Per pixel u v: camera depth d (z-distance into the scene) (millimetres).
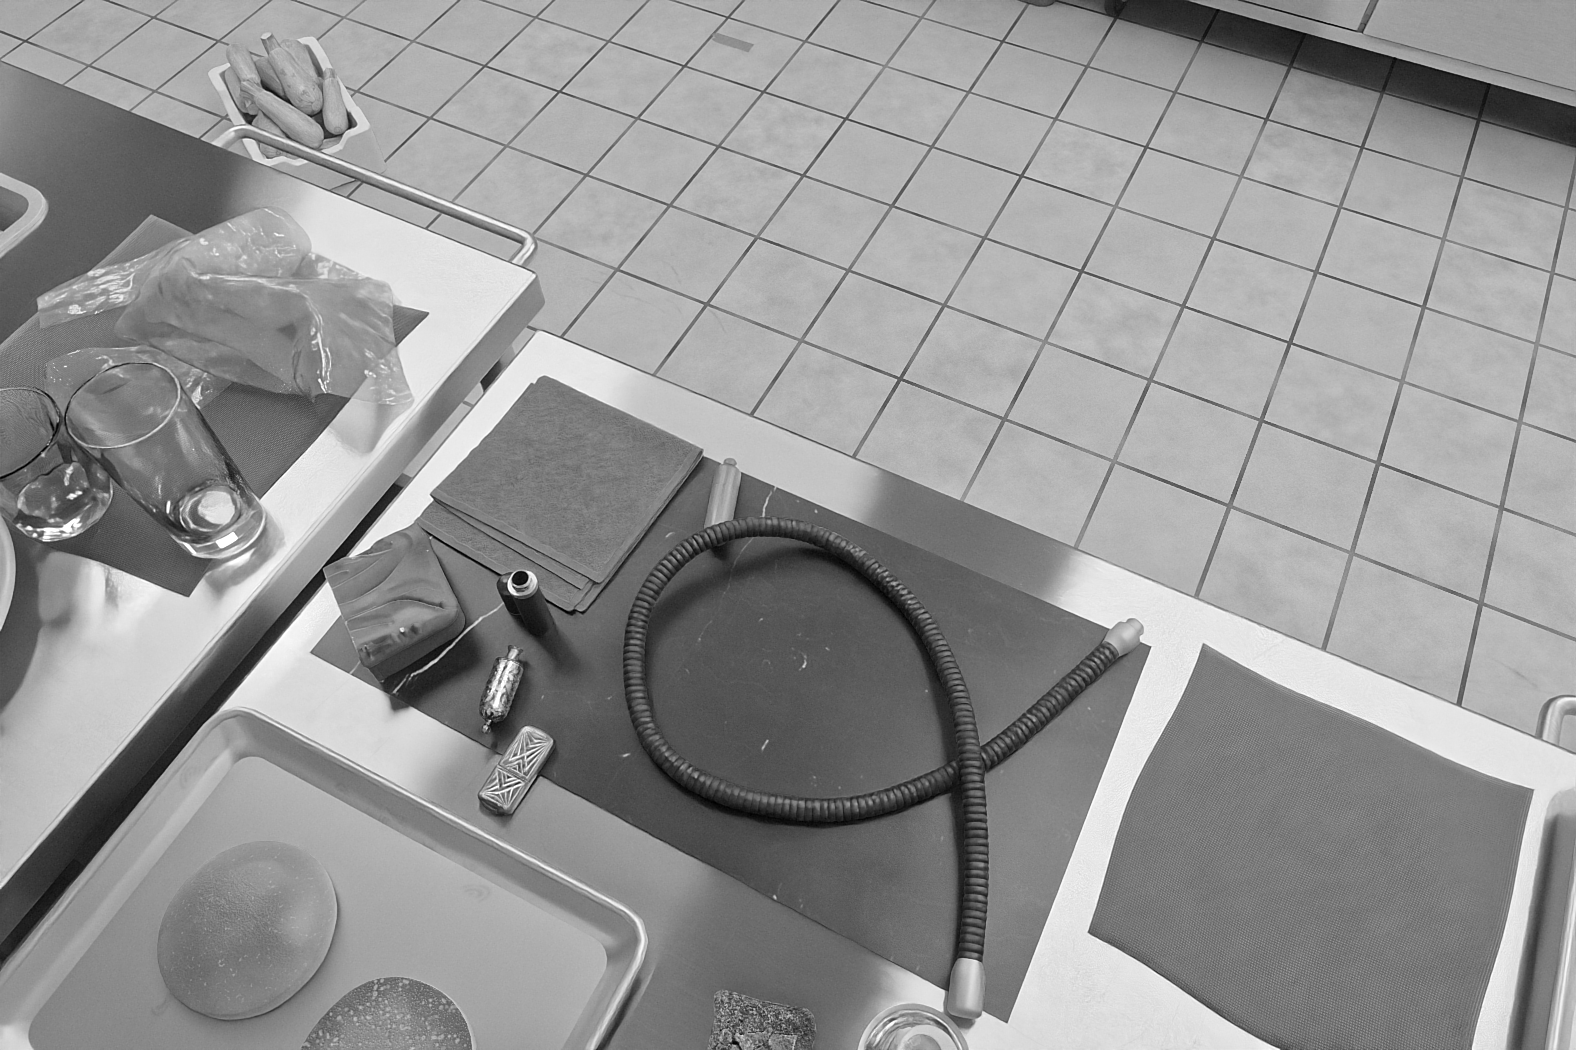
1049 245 2252
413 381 918
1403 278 2195
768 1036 619
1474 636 1780
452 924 677
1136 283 2194
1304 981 655
